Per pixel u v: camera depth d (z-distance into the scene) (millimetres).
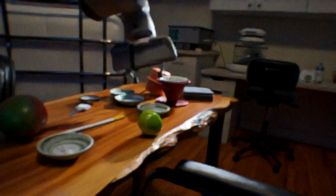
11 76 770
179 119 646
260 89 1946
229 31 2647
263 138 2045
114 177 356
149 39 723
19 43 1347
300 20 2281
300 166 1957
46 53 1397
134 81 682
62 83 1464
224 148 2217
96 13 634
